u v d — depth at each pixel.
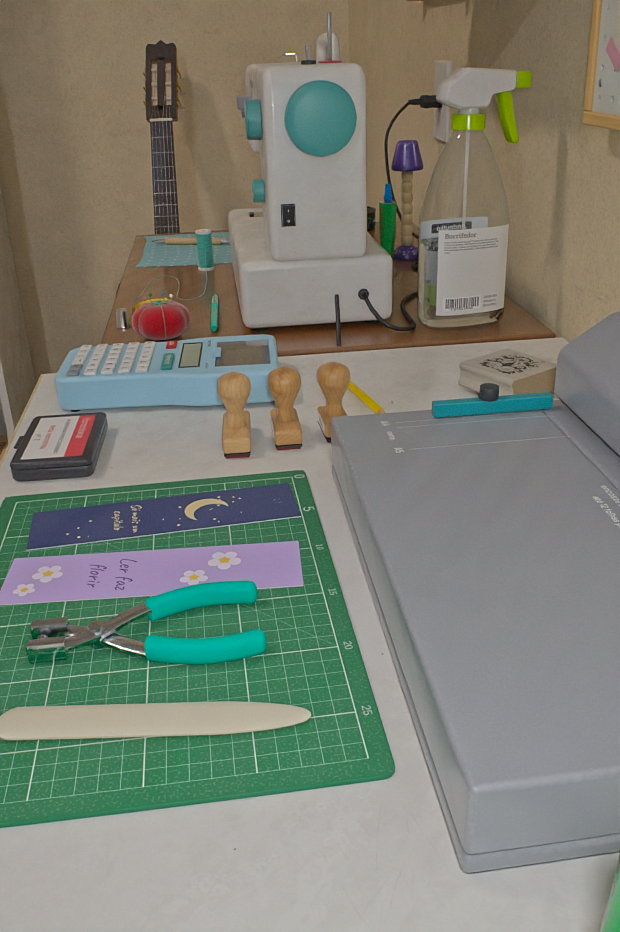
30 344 2.308
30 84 2.027
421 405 0.742
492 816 0.299
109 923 0.306
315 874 0.323
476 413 0.586
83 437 0.663
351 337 0.921
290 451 0.666
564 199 0.902
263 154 0.892
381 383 0.793
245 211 1.192
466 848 0.307
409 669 0.383
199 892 0.317
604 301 0.831
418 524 0.457
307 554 0.524
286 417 0.673
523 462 0.520
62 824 0.347
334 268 0.914
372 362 0.846
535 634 0.369
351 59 2.060
